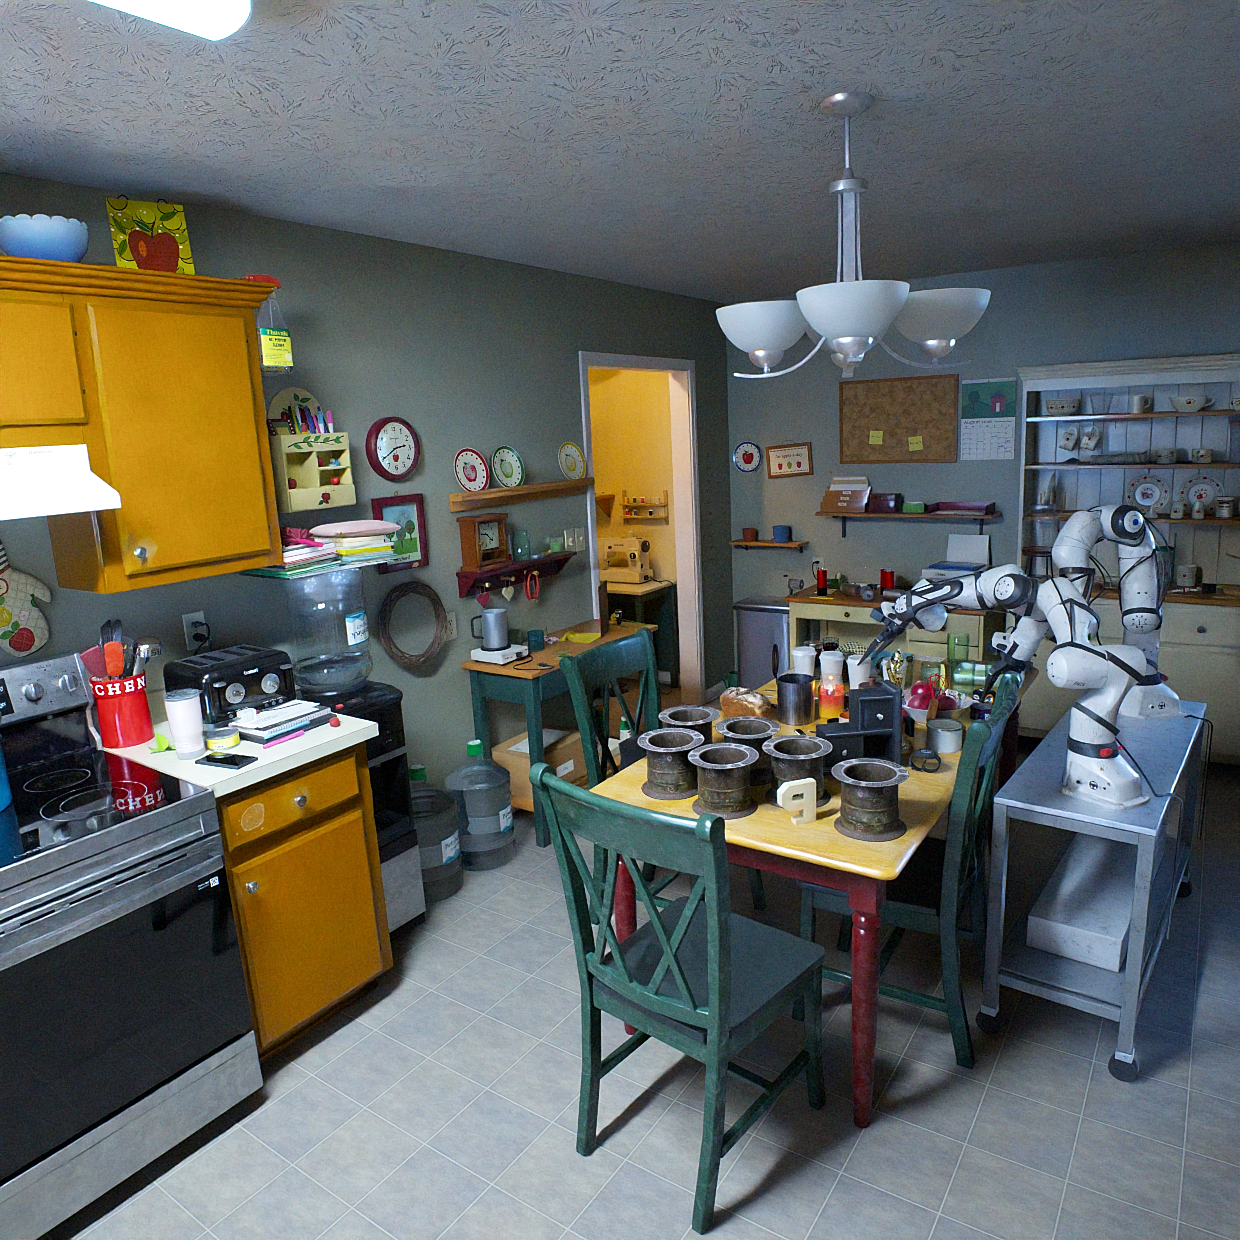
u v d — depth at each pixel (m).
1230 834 3.440
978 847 2.377
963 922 2.961
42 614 2.335
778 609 5.220
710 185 2.740
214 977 2.106
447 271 3.483
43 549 2.336
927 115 2.166
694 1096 2.240
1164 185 2.889
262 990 2.290
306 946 2.400
